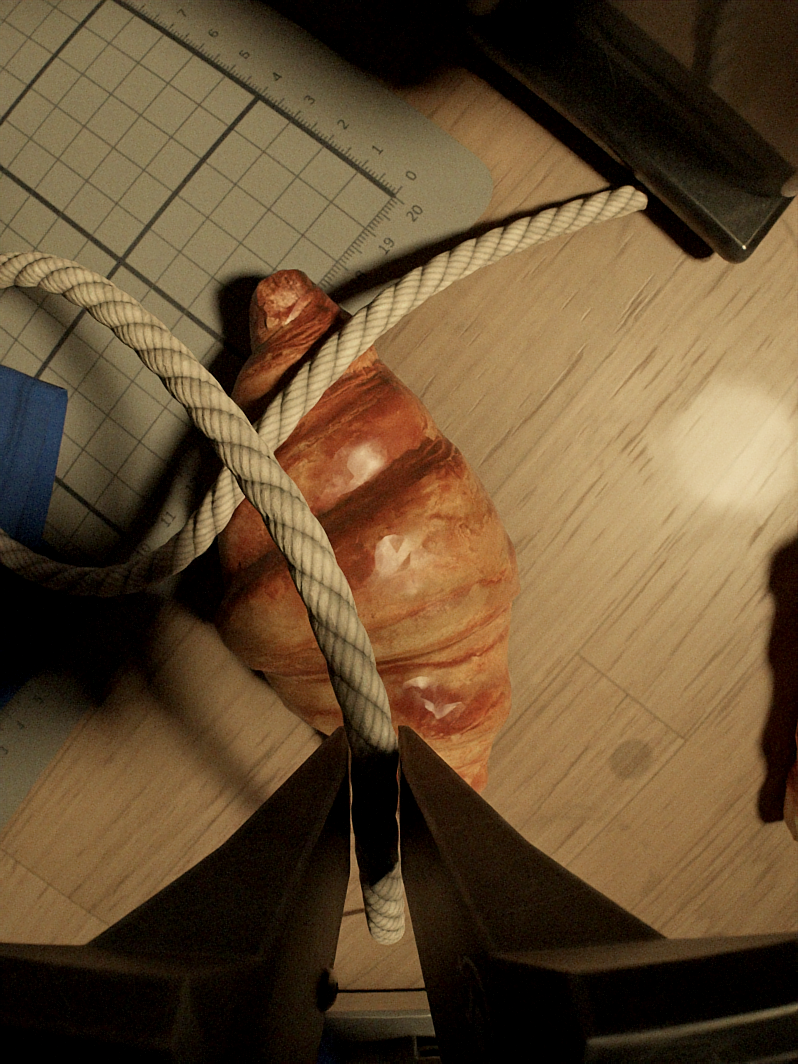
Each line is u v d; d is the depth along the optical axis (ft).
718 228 0.565
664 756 0.690
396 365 0.625
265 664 0.553
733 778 0.698
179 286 0.599
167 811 0.681
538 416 0.635
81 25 0.557
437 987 0.293
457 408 0.632
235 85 0.573
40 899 0.695
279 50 0.570
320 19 0.575
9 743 0.656
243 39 0.567
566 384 0.632
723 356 0.632
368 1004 0.699
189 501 0.627
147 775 0.675
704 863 0.713
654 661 0.674
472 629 0.545
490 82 0.589
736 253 0.570
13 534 0.614
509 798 0.690
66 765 0.671
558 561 0.655
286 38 0.568
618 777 0.691
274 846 0.279
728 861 0.714
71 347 0.603
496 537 0.548
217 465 0.623
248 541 0.542
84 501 0.624
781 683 0.683
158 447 0.619
